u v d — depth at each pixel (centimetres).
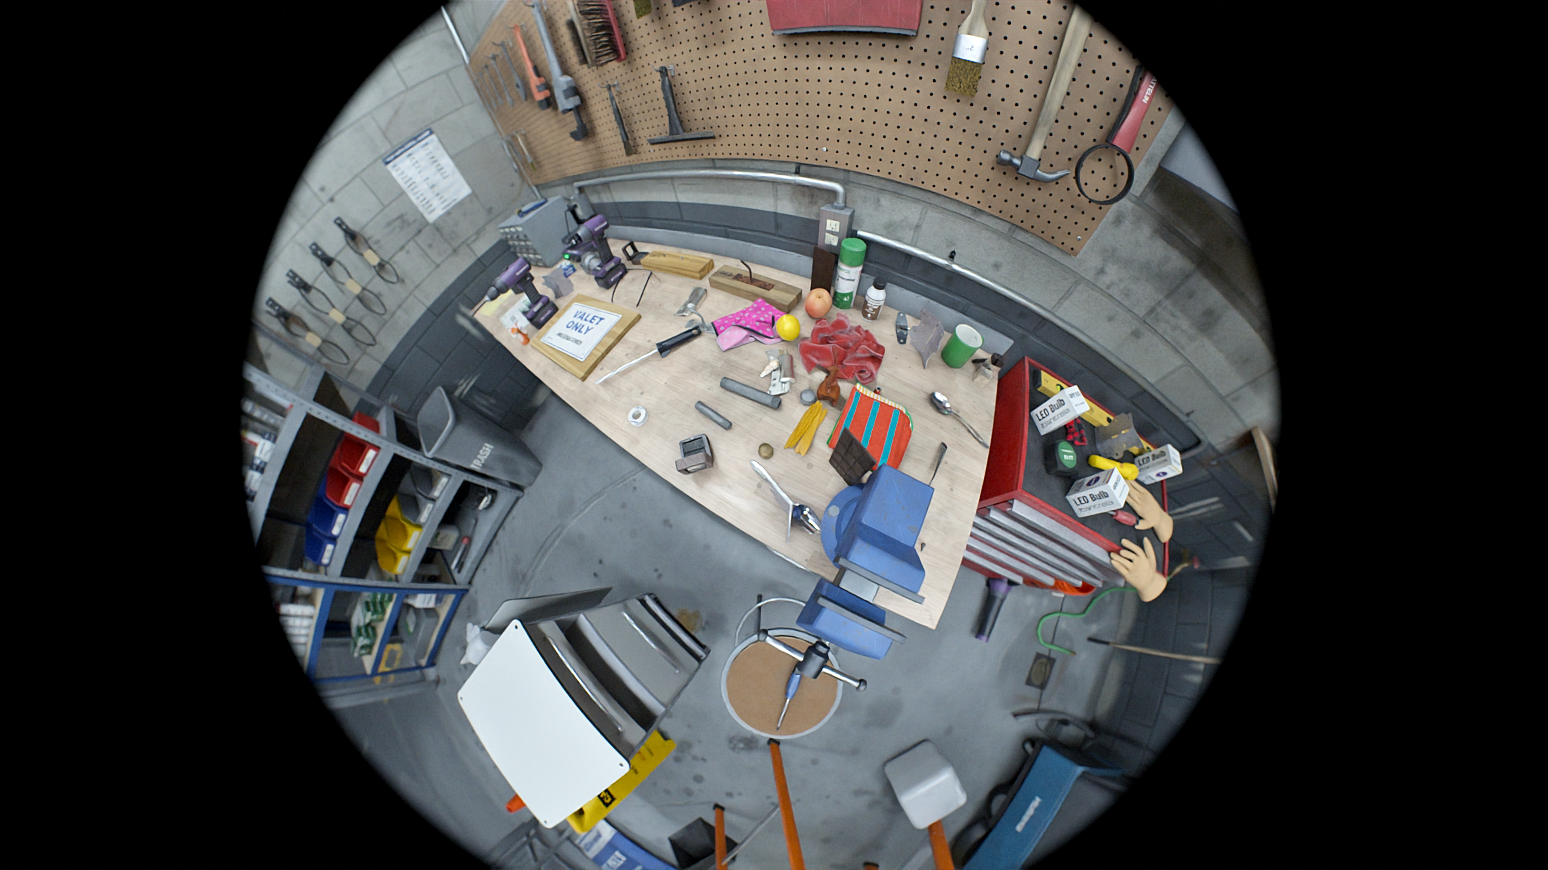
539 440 167.8
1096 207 22.7
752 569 125.3
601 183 82.1
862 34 21.7
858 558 30.8
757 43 28.7
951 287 59.0
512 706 33.8
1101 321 36.9
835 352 64.7
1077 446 46.0
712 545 131.9
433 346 95.0
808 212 63.8
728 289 80.0
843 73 29.5
